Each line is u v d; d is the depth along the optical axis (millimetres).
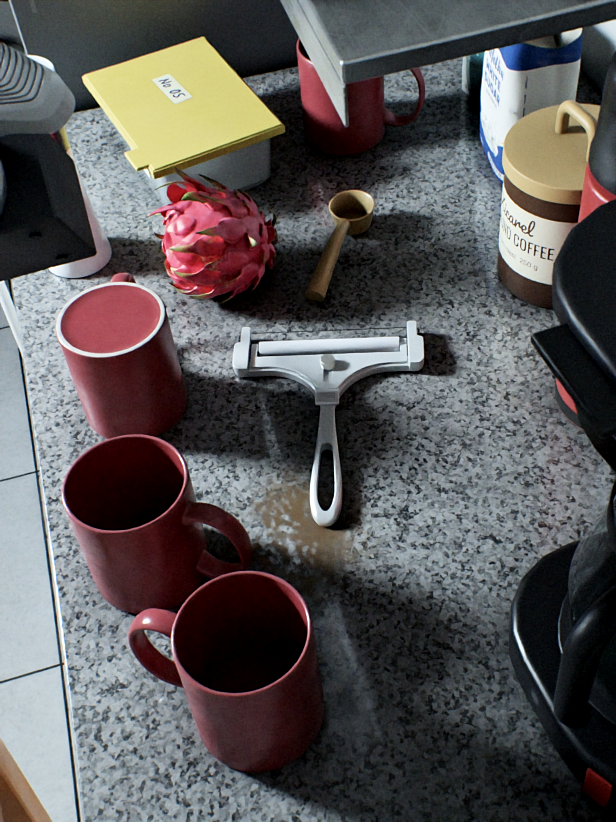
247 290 966
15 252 569
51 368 918
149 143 1008
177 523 702
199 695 615
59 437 866
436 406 860
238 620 691
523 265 902
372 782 666
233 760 666
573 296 465
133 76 1083
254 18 1160
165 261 950
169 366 829
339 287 960
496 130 1009
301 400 874
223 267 901
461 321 921
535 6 514
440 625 732
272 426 858
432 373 884
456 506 795
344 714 695
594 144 682
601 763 625
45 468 846
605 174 673
